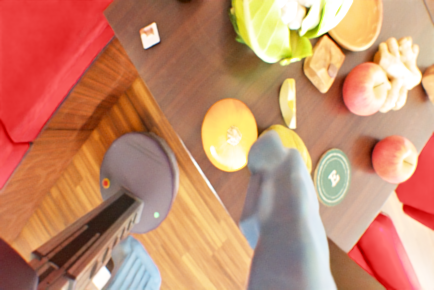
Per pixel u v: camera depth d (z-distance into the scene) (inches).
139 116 52.36
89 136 51.41
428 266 64.10
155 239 54.80
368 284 8.89
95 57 28.30
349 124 13.49
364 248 22.23
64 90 26.60
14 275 8.92
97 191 52.71
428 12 13.55
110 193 43.05
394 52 12.42
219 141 10.31
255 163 2.87
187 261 55.88
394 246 16.13
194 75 12.50
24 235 51.67
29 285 9.28
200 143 12.79
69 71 24.90
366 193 13.99
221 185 13.06
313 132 13.30
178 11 12.14
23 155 27.51
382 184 14.07
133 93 51.83
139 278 4.27
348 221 14.01
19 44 23.16
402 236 61.74
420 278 64.11
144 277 4.39
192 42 12.35
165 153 44.10
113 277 3.68
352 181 13.81
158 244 54.95
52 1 23.17
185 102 12.56
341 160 13.40
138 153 42.99
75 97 34.46
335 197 13.55
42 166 39.85
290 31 11.08
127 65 42.93
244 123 10.49
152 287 4.51
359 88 11.10
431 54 13.75
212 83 12.61
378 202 14.15
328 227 13.89
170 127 53.18
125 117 52.08
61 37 23.60
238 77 12.70
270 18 7.79
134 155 42.95
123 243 4.40
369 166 13.86
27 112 23.86
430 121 14.14
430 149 17.82
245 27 8.72
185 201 54.71
